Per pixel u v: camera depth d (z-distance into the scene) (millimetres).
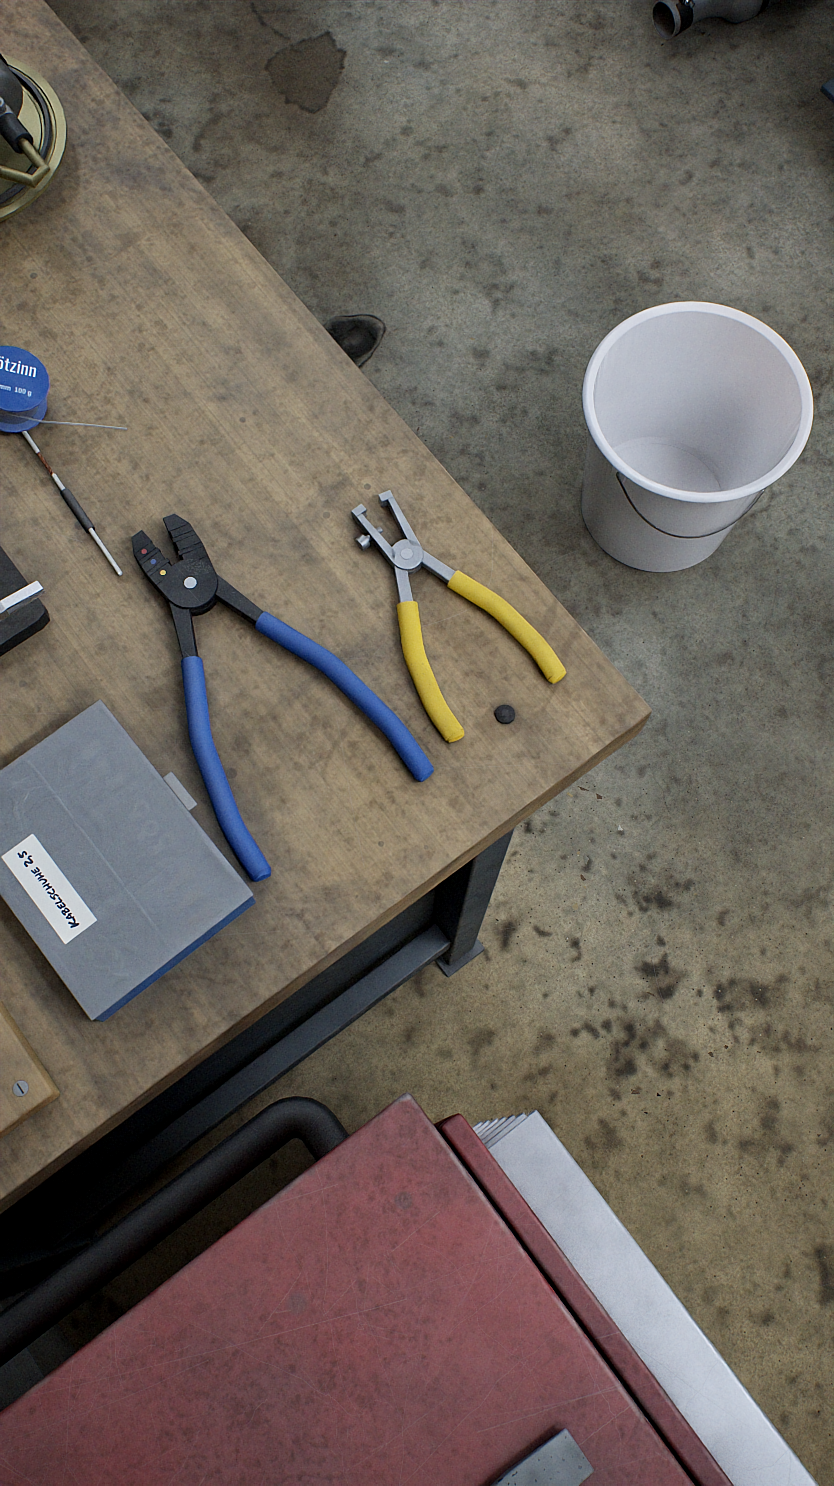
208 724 701
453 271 1875
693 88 1979
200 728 696
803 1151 1500
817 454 1784
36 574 738
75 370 780
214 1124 1336
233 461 761
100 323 790
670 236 1895
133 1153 1325
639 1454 512
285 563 741
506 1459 511
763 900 1591
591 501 1666
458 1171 544
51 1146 641
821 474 1775
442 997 1552
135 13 2019
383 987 1378
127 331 788
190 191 821
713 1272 1459
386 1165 544
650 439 1788
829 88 1829
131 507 751
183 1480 508
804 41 2008
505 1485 503
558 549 1738
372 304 1857
